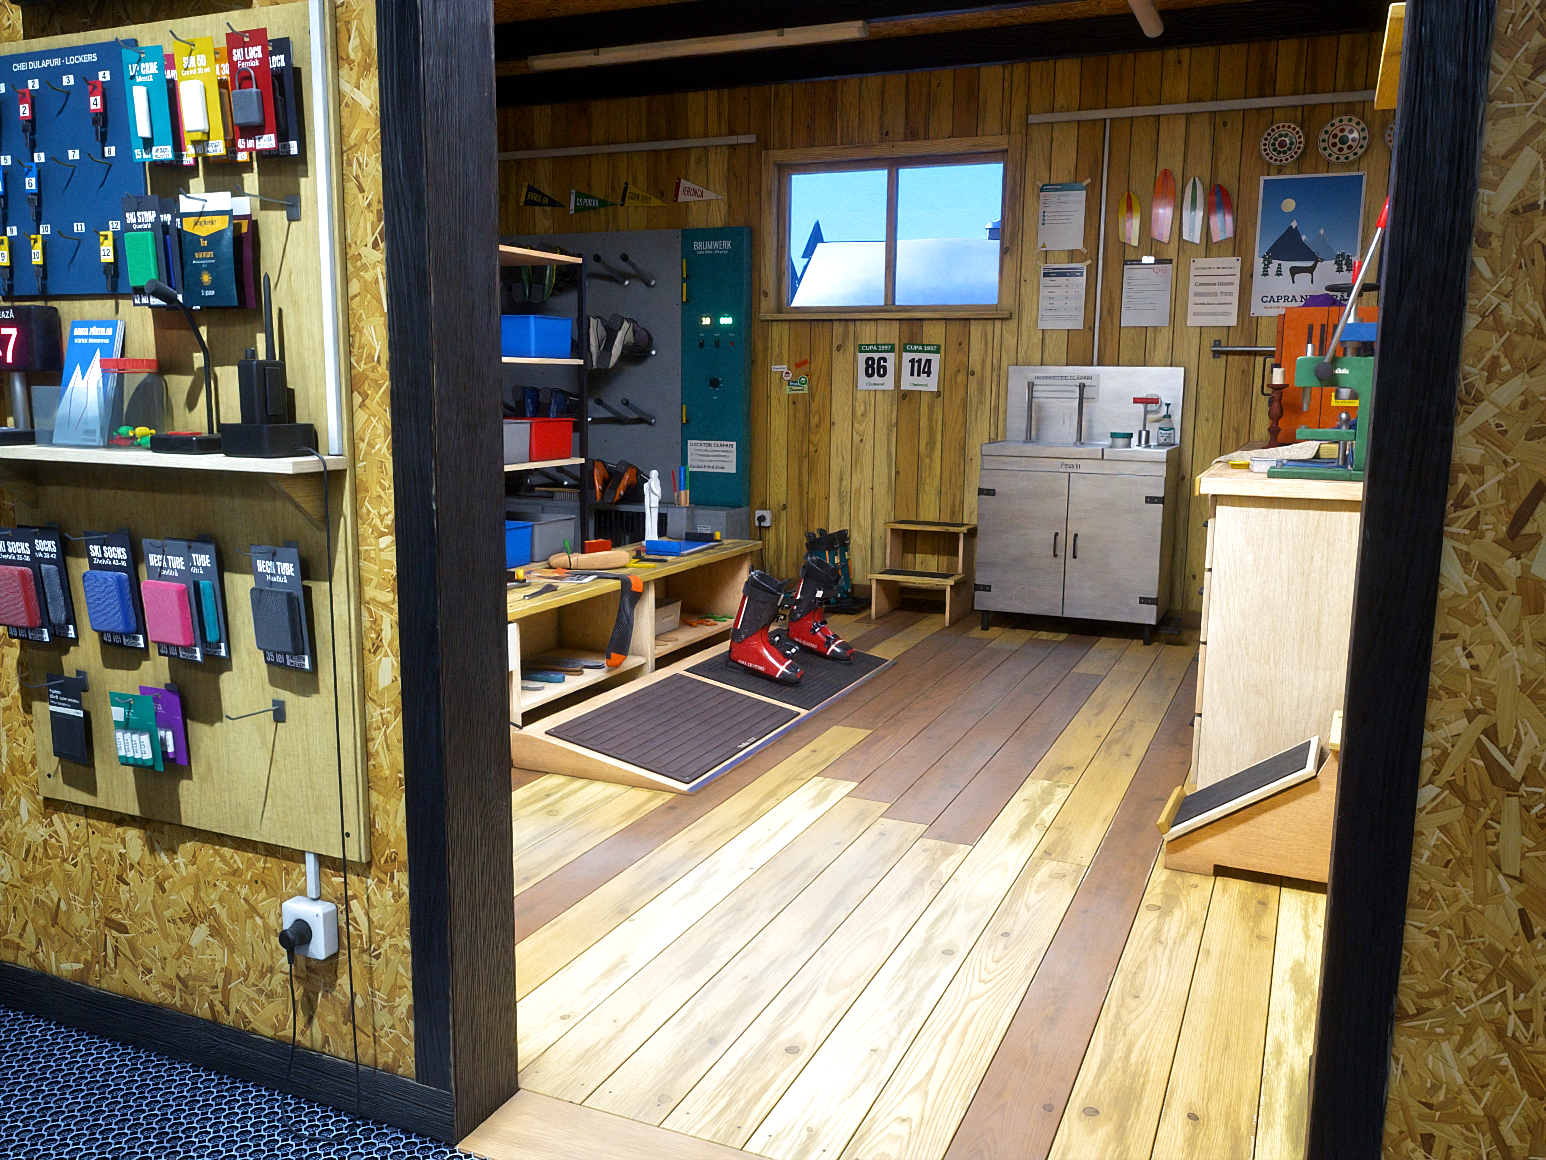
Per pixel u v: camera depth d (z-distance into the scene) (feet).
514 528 14.626
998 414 19.894
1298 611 10.146
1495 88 3.820
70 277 6.259
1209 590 10.469
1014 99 19.092
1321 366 10.086
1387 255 4.035
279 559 5.856
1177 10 16.425
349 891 6.210
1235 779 10.043
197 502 6.169
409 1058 6.210
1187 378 18.672
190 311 6.006
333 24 5.471
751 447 21.689
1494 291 3.897
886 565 20.101
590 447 22.528
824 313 20.657
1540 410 3.894
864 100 20.021
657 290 21.539
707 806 11.020
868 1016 7.428
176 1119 6.348
